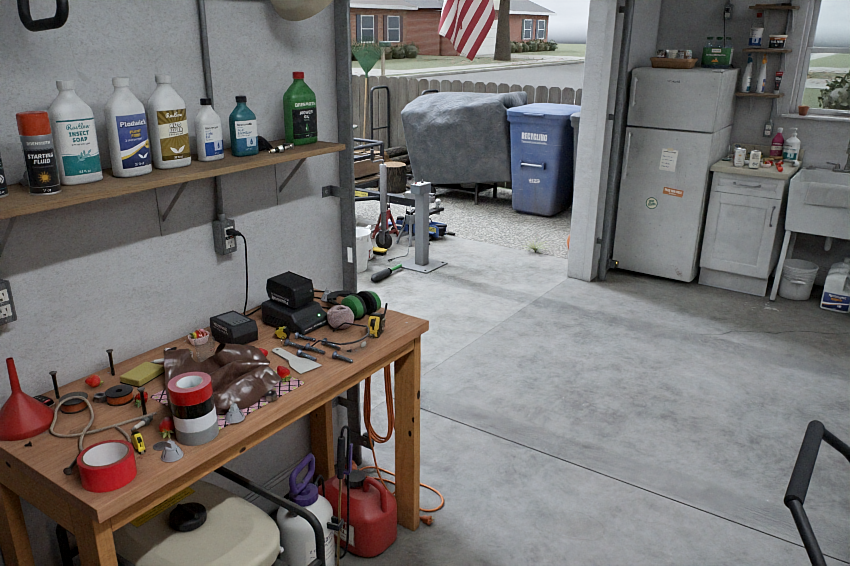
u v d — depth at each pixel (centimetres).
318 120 251.6
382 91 859.7
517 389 367.6
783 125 506.7
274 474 271.5
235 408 173.7
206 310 226.9
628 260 534.4
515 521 269.7
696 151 483.9
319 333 224.2
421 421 337.0
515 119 675.5
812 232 461.8
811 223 460.3
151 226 203.5
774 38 481.3
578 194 510.2
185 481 164.5
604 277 521.5
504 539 260.1
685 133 484.6
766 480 295.6
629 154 511.0
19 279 175.2
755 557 252.4
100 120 184.2
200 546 180.3
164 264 209.9
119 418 174.9
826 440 149.7
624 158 513.9
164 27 193.9
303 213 255.0
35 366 183.2
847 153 463.7
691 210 497.1
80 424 172.1
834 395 364.9
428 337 427.6
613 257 540.6
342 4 237.5
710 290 509.1
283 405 182.9
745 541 260.3
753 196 478.1
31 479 157.9
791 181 459.5
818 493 287.6
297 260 257.5
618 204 526.6
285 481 275.6
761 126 515.1
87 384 191.1
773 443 322.1
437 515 272.5
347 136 252.6
